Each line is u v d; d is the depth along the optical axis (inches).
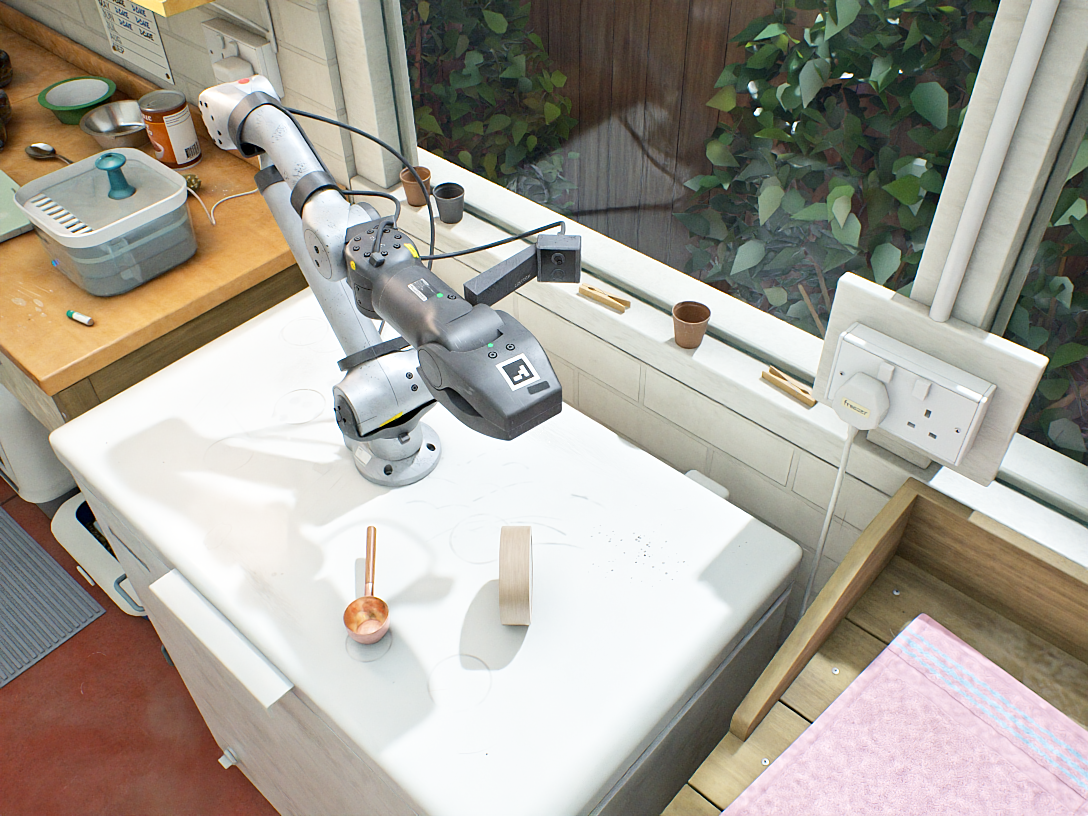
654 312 47.60
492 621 39.13
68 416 51.06
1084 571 35.17
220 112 39.95
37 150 65.49
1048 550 35.88
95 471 45.60
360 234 36.67
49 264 55.95
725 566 40.92
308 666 37.77
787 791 33.24
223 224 58.72
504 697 36.65
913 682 36.16
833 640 37.76
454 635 38.68
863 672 36.50
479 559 41.42
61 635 77.85
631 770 37.13
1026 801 32.83
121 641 77.66
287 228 41.72
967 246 32.27
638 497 43.81
